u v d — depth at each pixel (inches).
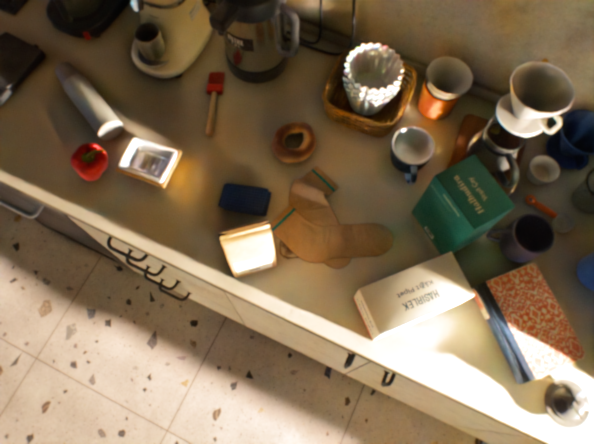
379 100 42.40
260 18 39.49
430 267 37.01
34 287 75.95
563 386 36.35
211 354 72.21
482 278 40.32
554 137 44.78
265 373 71.21
